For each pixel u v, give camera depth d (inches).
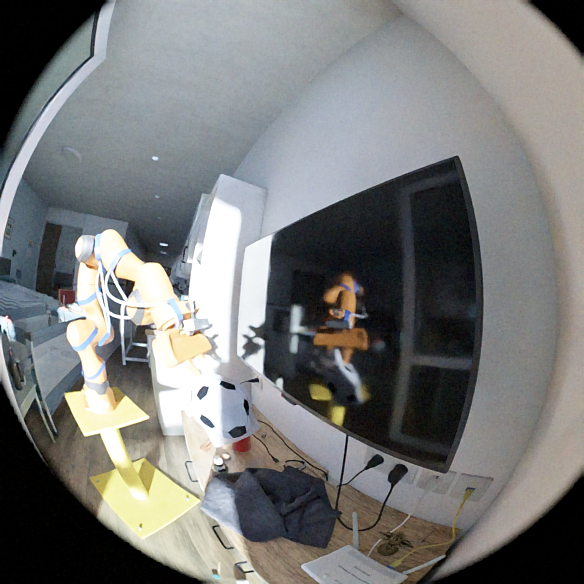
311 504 11.06
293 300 21.36
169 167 77.29
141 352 96.80
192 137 60.84
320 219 19.97
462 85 12.41
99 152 49.83
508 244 10.33
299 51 32.19
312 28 25.25
